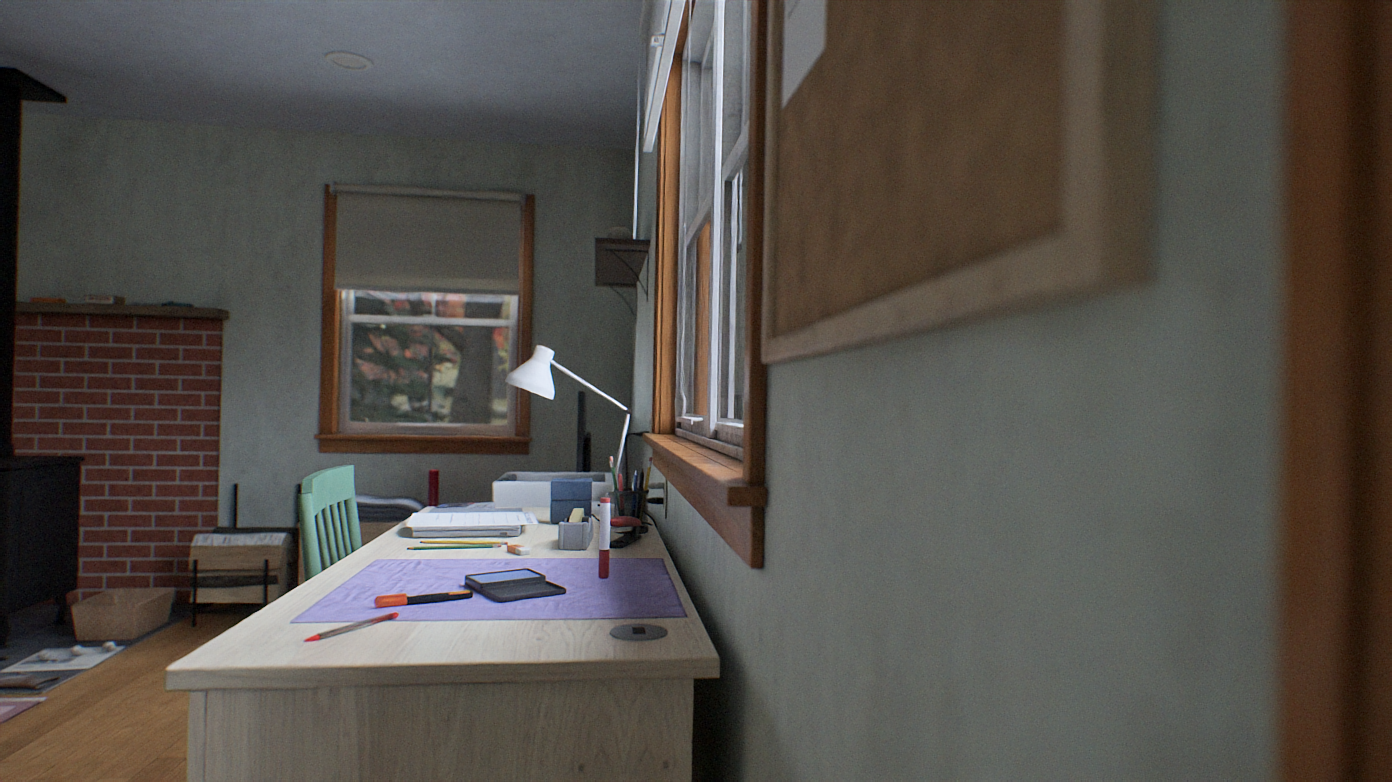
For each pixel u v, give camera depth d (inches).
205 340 161.01
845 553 24.10
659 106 79.54
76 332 158.04
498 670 36.83
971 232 15.16
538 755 37.41
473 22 116.61
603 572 54.26
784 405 32.25
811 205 26.62
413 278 165.79
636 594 50.15
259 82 140.42
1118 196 10.85
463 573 55.27
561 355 170.98
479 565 58.05
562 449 170.85
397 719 36.63
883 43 20.12
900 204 18.76
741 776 39.65
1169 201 10.72
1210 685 9.84
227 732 35.72
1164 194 10.81
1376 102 7.29
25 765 89.77
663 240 93.52
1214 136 9.95
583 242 171.75
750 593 38.35
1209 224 10.01
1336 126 7.44
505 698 37.24
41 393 157.16
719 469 43.75
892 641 20.21
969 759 16.01
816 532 27.27
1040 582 13.61
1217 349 9.84
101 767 89.64
